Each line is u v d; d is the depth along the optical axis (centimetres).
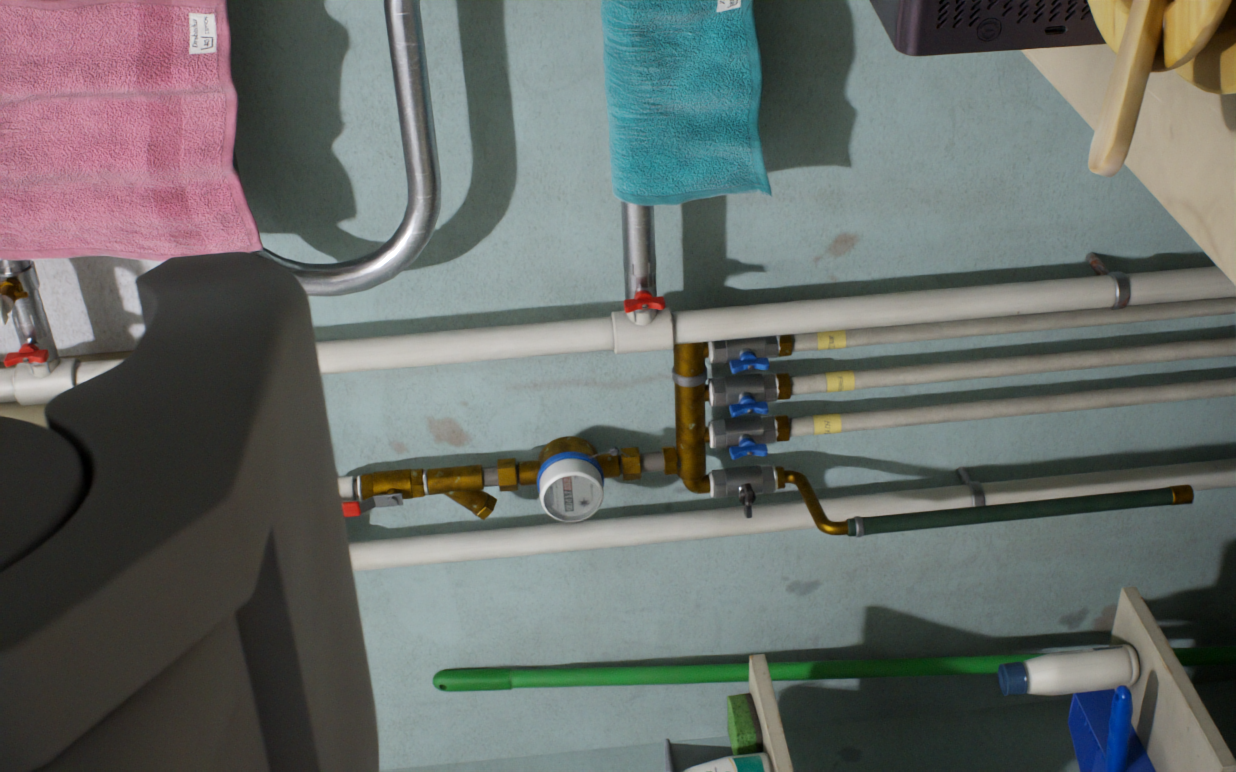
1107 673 156.2
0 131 124.8
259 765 15.0
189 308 17.6
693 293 151.5
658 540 161.0
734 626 179.2
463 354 142.4
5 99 122.2
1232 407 167.3
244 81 133.8
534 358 154.2
